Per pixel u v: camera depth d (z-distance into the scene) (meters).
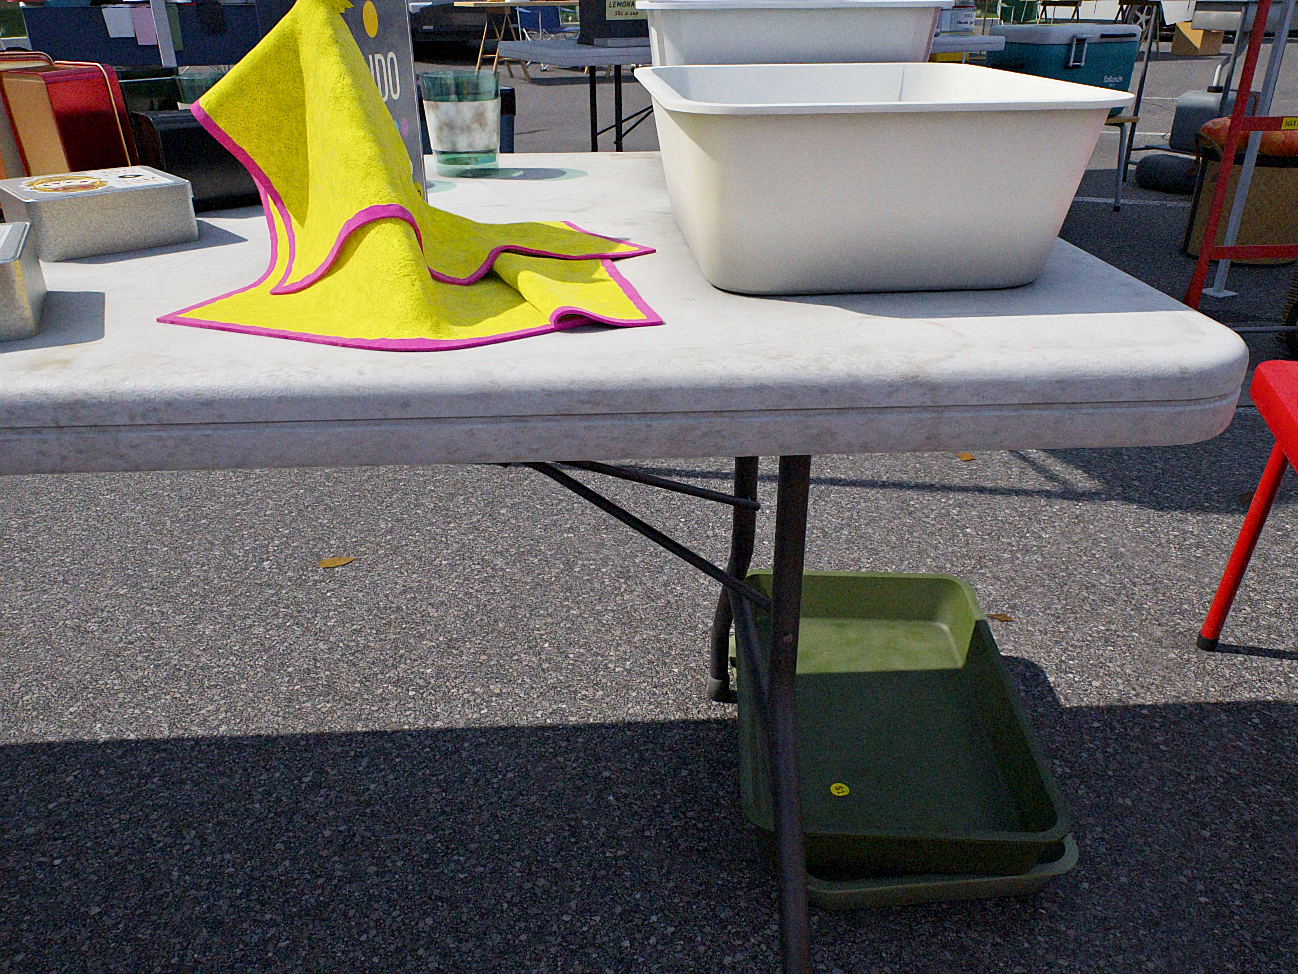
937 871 1.068
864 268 0.602
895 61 0.853
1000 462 2.144
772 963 1.045
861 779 1.196
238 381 0.490
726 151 0.559
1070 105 0.545
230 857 1.179
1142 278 3.487
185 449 0.499
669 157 0.729
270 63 0.595
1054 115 0.557
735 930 1.082
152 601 1.678
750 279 0.602
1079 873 1.148
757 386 0.498
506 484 2.066
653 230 0.783
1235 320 3.041
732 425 0.506
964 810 1.150
